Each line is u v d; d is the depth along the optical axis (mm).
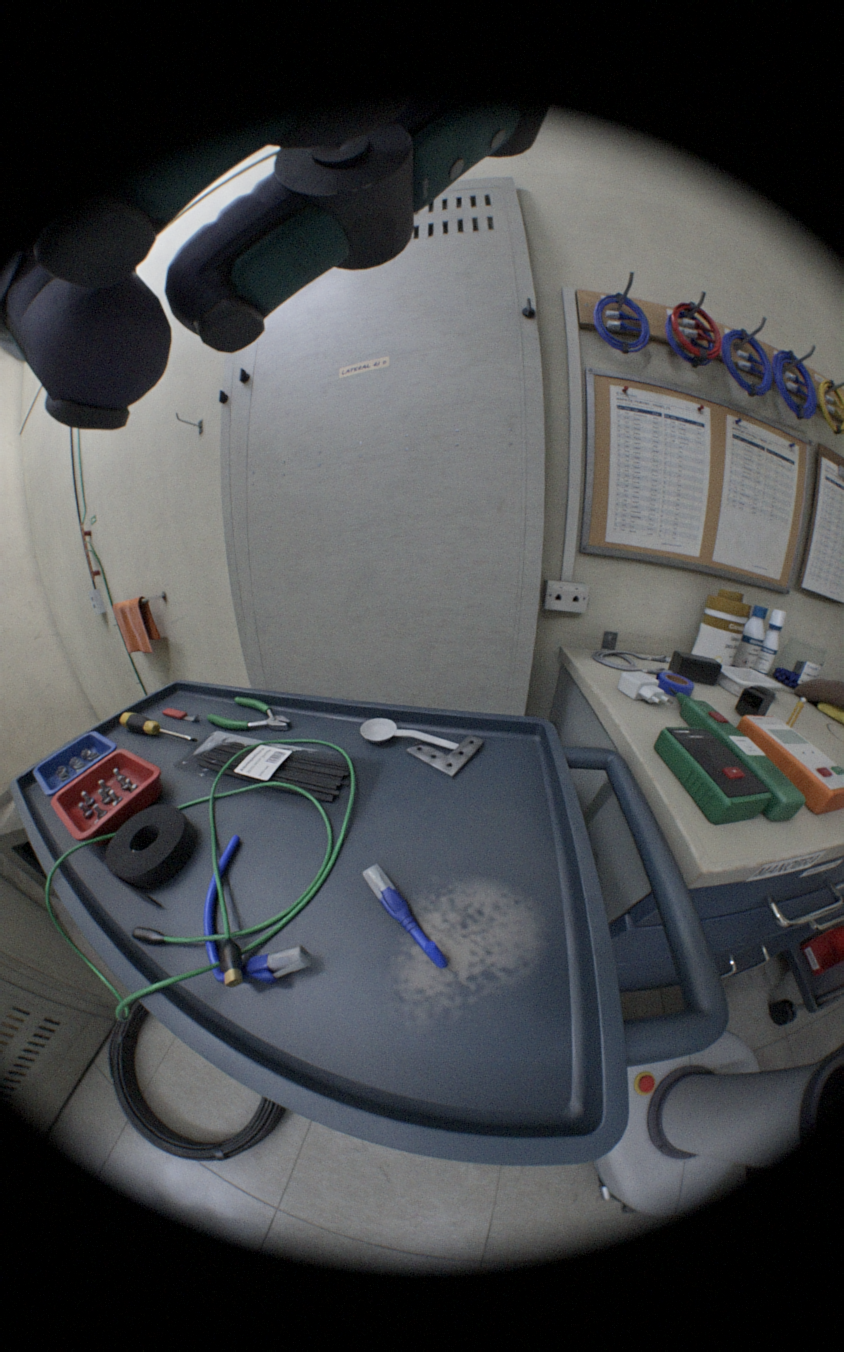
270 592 453
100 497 552
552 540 433
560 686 514
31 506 640
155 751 261
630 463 326
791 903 122
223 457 408
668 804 160
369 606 424
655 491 335
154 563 636
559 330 242
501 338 230
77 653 1099
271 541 417
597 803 292
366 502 365
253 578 450
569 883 143
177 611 702
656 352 213
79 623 936
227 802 207
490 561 362
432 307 221
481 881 155
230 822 188
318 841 182
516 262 156
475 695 438
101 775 191
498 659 410
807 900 117
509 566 359
